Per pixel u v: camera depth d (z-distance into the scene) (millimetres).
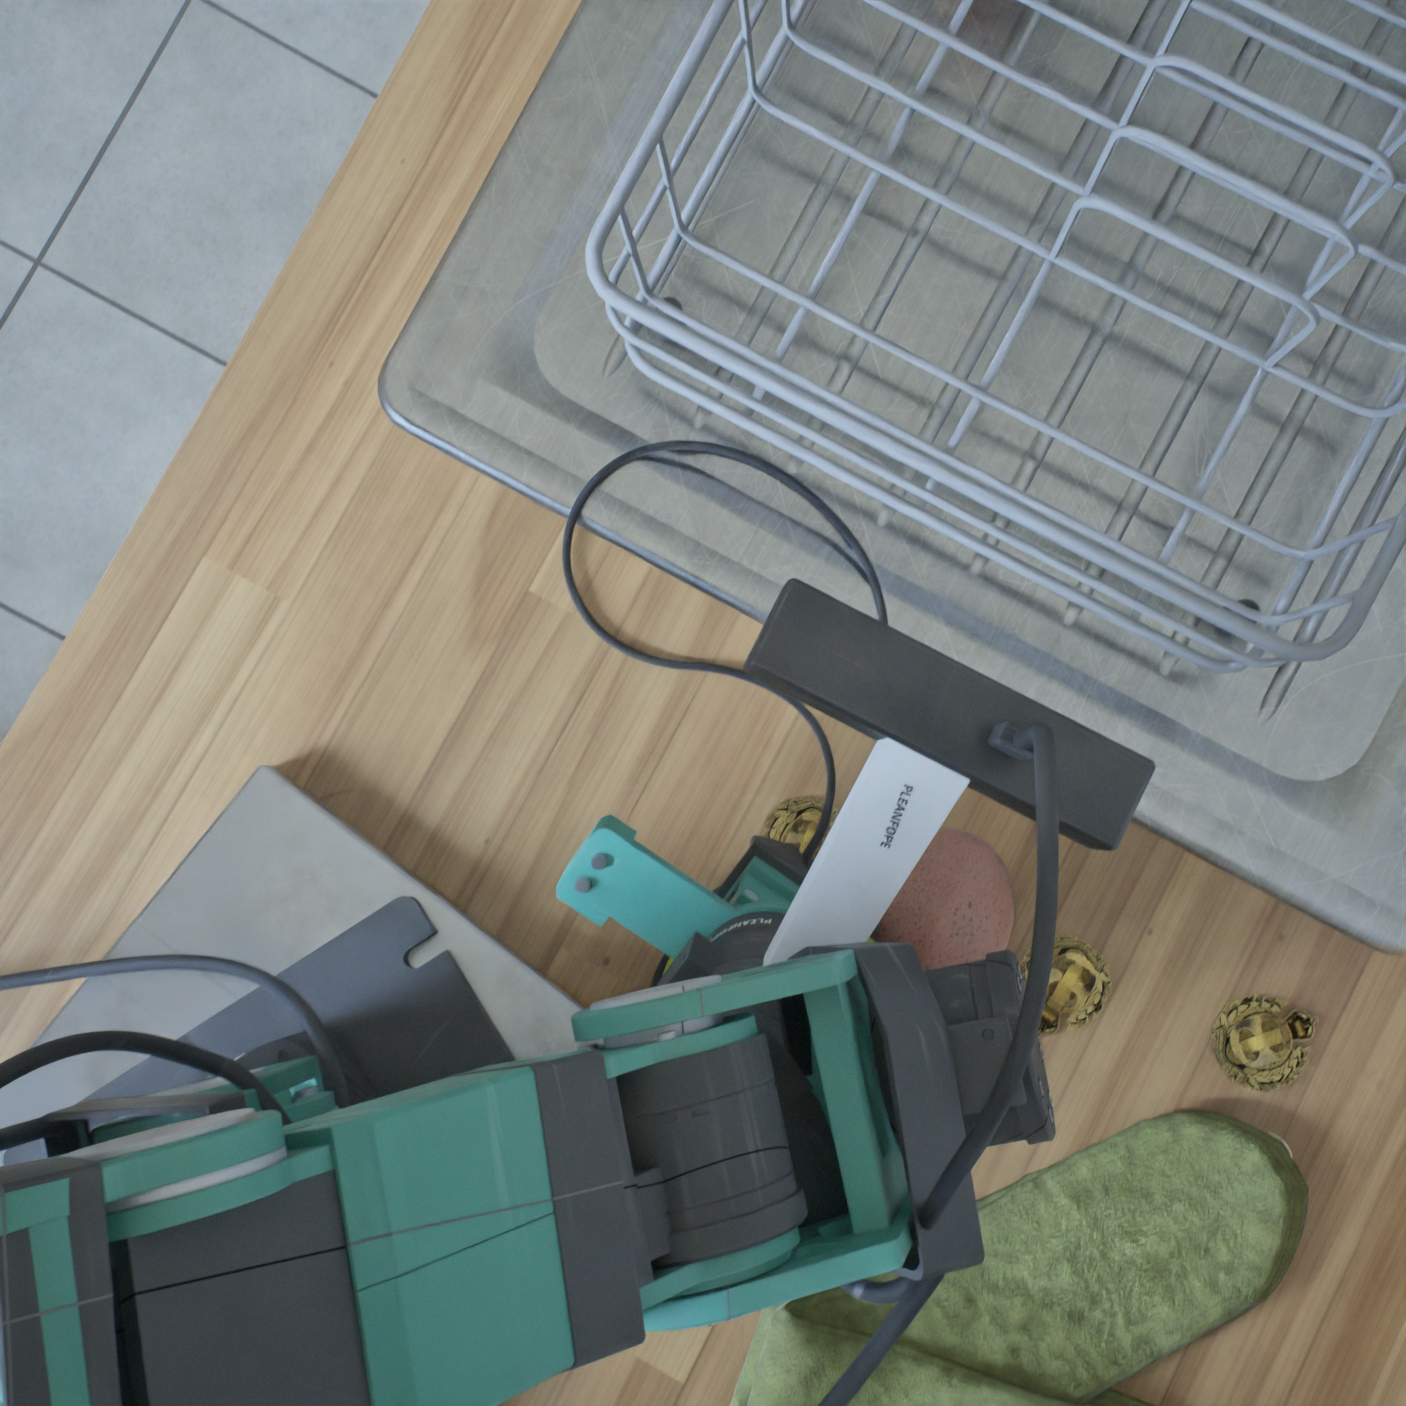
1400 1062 704
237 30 1709
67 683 721
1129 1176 686
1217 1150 684
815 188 748
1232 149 751
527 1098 400
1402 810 713
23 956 708
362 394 735
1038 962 441
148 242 1685
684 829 714
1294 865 709
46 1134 487
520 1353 382
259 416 733
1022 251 743
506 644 723
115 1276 354
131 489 1658
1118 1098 702
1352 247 649
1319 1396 690
